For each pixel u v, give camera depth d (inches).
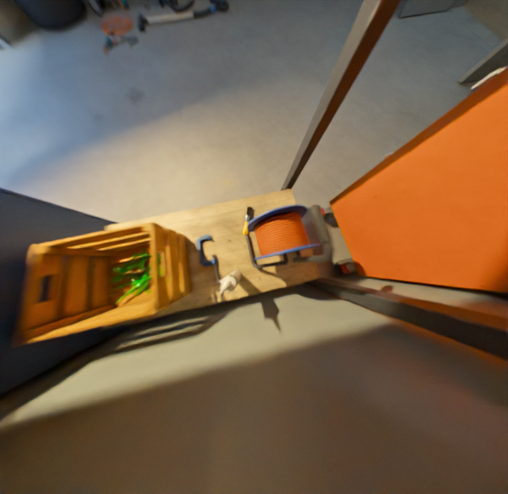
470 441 4.15
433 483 3.62
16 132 39.08
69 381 12.06
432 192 12.06
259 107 40.48
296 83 42.93
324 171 34.57
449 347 7.28
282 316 15.34
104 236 15.00
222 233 22.63
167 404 7.67
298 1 55.19
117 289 20.14
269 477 4.33
